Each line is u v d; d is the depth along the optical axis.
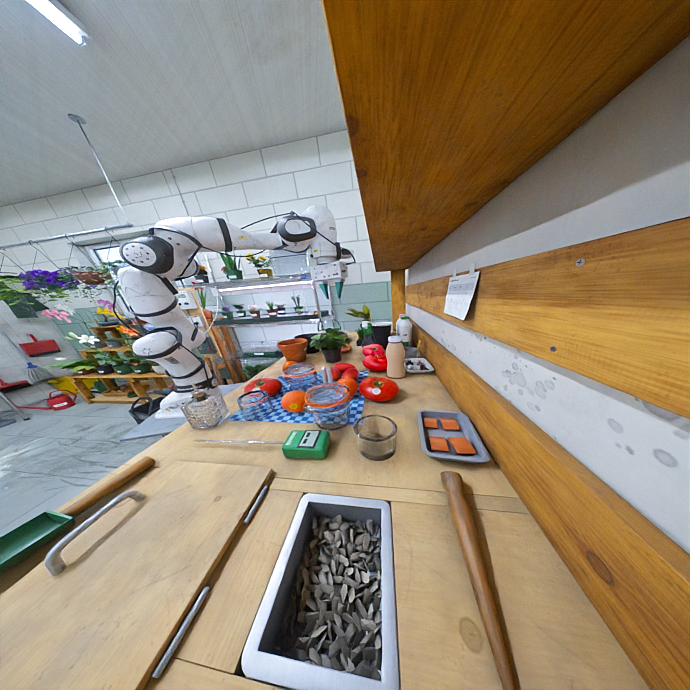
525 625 0.165
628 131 0.147
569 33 0.108
